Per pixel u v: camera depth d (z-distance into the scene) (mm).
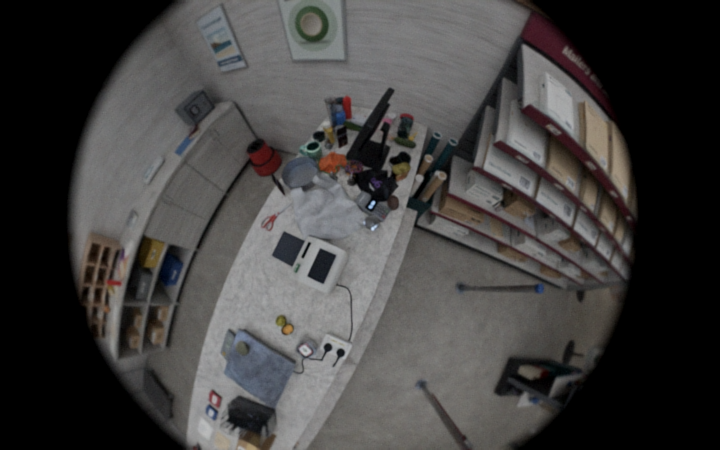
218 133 1381
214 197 1709
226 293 676
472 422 814
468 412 895
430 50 556
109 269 613
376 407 1060
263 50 785
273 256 737
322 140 974
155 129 947
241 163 1941
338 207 749
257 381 480
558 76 235
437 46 519
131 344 632
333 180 834
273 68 946
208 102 1249
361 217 793
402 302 1466
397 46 605
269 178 2006
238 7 418
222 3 355
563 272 997
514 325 1239
